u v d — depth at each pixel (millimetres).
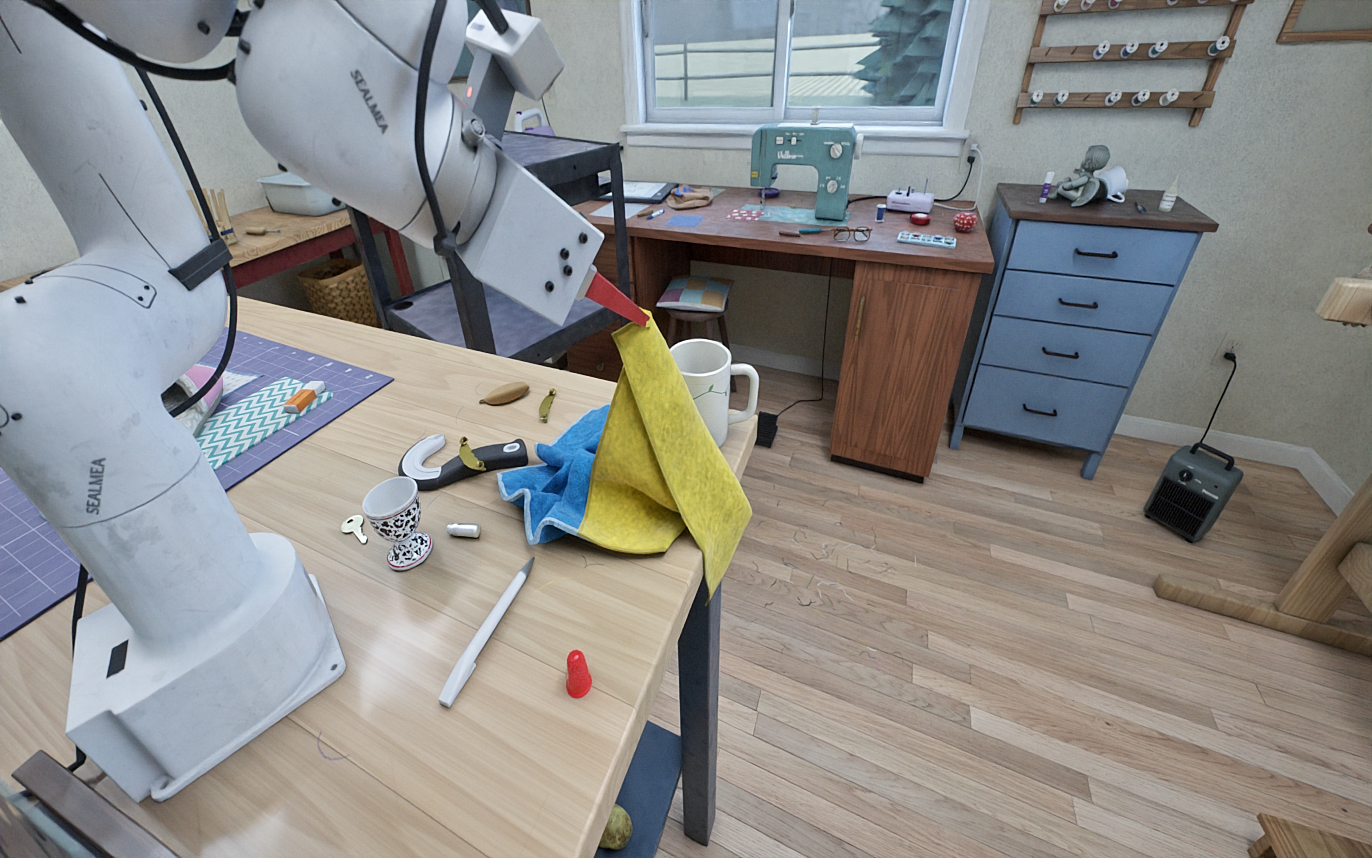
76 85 318
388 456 654
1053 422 1883
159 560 334
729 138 2273
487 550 525
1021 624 1490
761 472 2051
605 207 2158
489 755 373
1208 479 1599
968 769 1208
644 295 2128
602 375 2337
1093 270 1636
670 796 967
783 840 1119
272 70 227
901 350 1720
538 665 425
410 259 2743
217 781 368
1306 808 1122
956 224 1703
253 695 382
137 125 342
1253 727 1250
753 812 1161
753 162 1897
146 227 353
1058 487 1912
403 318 1596
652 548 502
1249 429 1952
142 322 321
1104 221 1563
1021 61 1771
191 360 366
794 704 1342
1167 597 1524
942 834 1114
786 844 1113
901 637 1475
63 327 283
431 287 1774
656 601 468
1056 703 1315
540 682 414
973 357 1925
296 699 406
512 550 523
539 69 278
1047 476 1960
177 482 336
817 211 1878
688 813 1079
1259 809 1123
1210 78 1590
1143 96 1635
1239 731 1245
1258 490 1855
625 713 392
